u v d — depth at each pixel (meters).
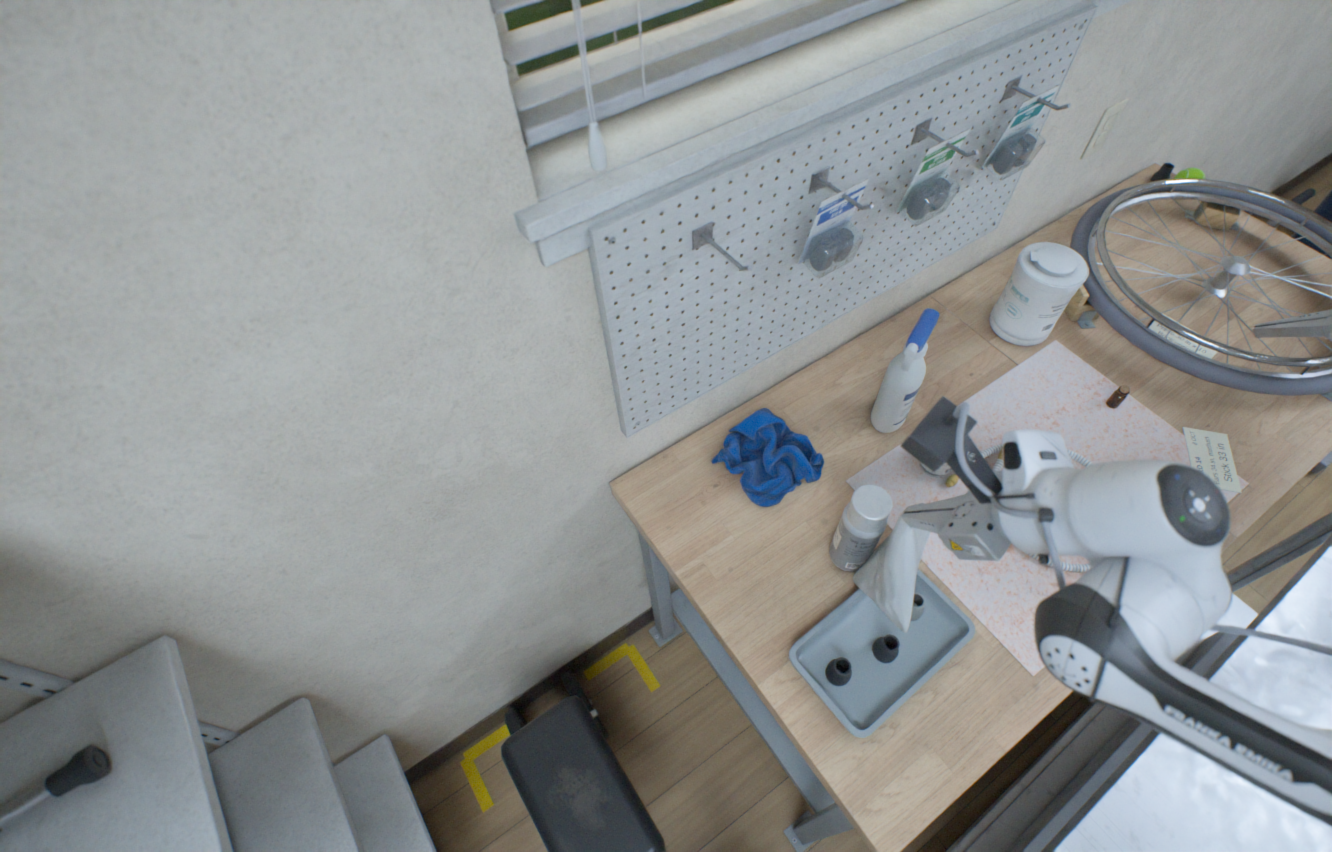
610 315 0.879
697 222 0.853
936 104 0.976
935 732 0.969
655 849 1.182
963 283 1.474
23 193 0.464
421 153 0.607
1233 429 1.254
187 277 0.564
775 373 1.317
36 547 0.655
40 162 0.458
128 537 0.708
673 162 0.753
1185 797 1.053
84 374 0.570
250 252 0.580
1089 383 1.315
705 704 1.808
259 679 1.022
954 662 1.024
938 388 1.315
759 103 0.816
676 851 1.622
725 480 1.205
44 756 0.744
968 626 1.026
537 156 0.761
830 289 1.174
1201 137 1.819
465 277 0.729
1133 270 1.491
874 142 0.952
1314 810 0.478
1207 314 1.415
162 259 0.543
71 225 0.493
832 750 0.958
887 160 1.001
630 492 1.193
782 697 0.998
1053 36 1.031
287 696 1.100
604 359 0.971
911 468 1.213
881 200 1.068
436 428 0.867
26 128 0.442
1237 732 0.494
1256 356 1.210
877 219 1.101
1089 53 1.169
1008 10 0.938
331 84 0.527
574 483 1.162
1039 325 1.319
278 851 0.982
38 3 0.407
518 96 0.653
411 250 0.669
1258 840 1.020
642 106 0.815
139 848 0.694
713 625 1.060
